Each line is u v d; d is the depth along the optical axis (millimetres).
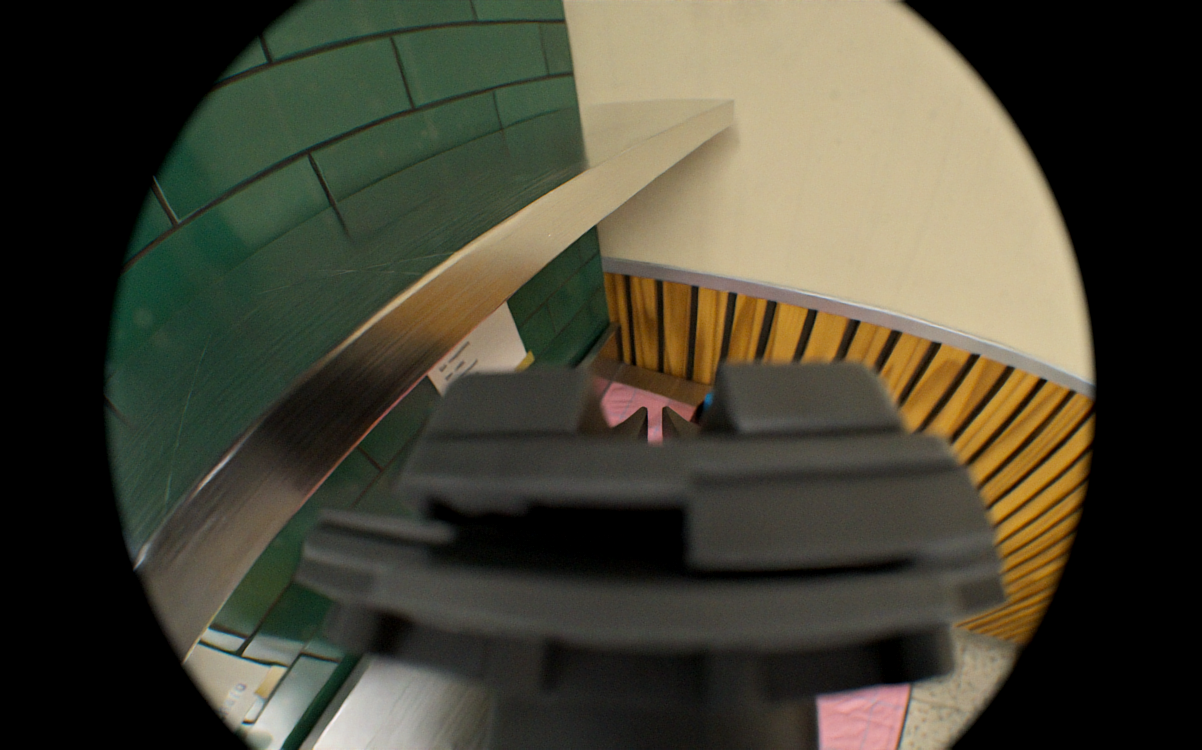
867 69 244
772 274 464
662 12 292
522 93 326
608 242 559
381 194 187
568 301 533
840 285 423
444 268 93
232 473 56
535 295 458
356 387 80
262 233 178
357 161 217
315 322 83
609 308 656
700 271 515
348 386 78
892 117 264
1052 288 257
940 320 374
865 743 266
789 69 283
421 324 92
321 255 125
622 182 164
